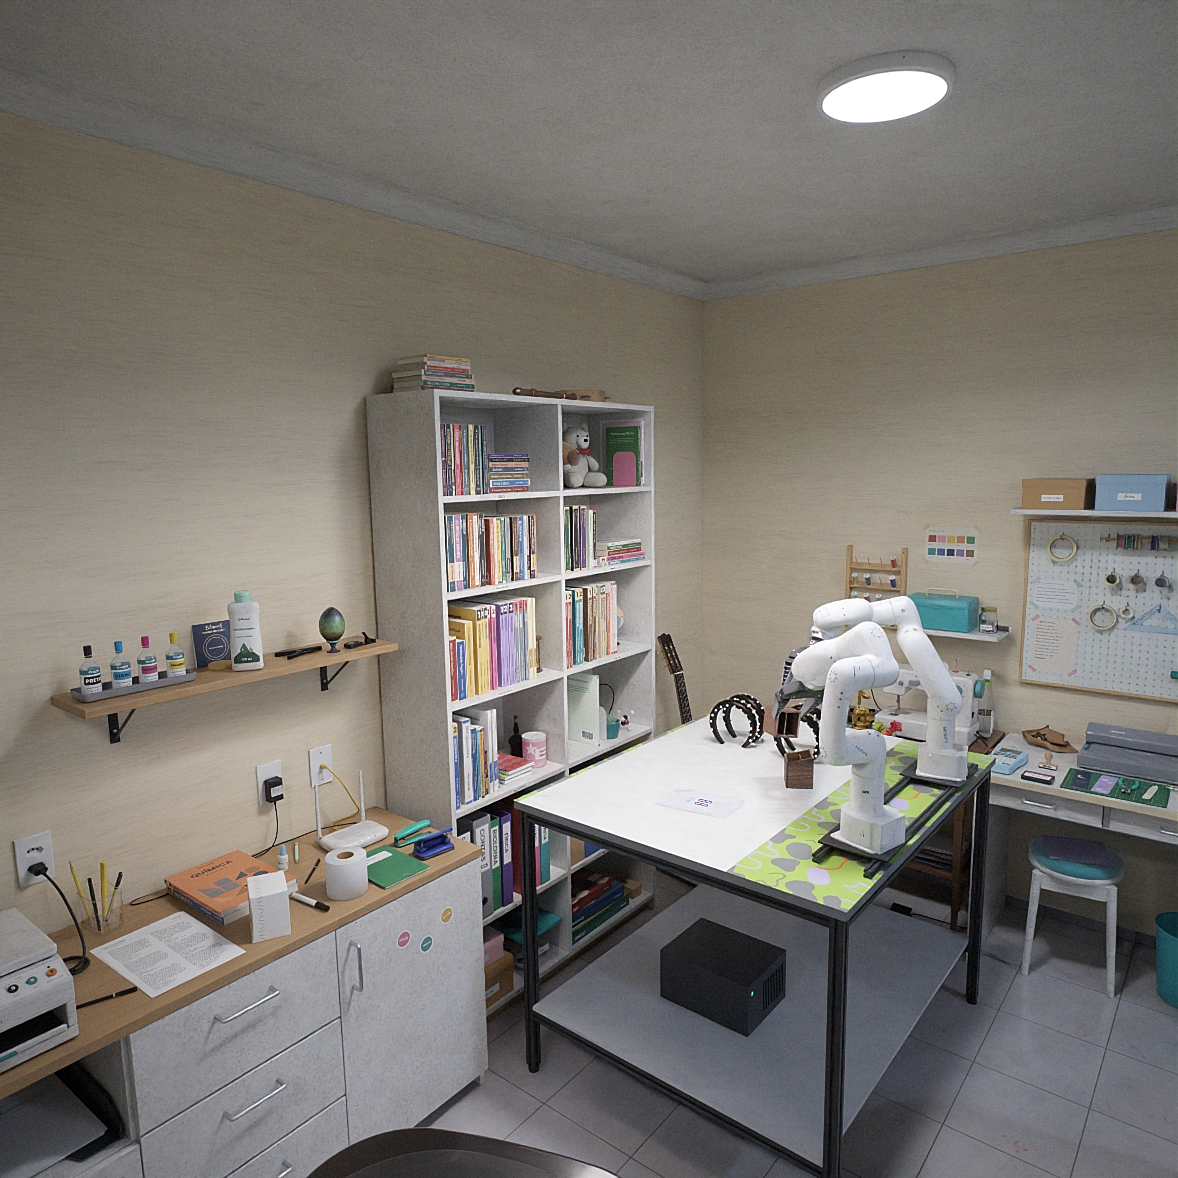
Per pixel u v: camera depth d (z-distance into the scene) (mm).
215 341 2212
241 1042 1873
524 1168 1224
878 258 3472
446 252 2794
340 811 2639
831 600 3825
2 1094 1507
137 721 2133
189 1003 1769
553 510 2872
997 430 3306
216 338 2213
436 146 2241
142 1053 1701
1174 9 1609
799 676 2219
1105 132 2213
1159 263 2919
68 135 1911
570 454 2928
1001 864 3379
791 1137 2029
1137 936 3211
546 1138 2325
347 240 2497
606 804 2418
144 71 1796
